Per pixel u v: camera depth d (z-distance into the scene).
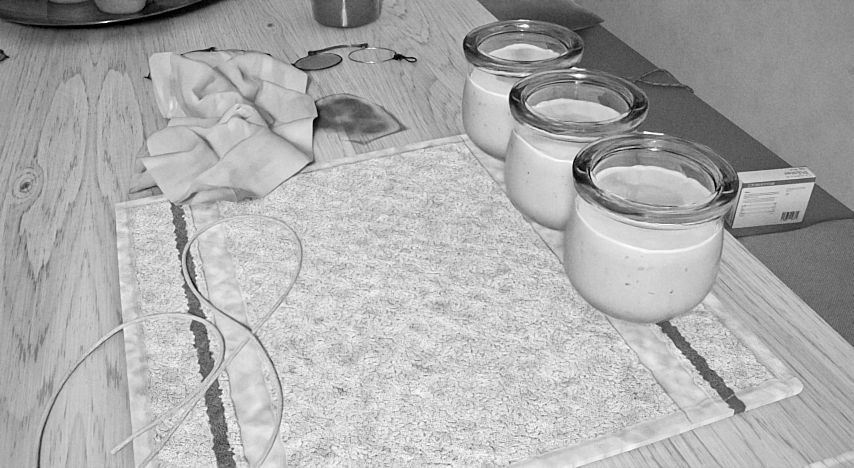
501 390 0.429
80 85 0.763
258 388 0.434
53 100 0.738
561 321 0.473
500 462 0.391
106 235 0.561
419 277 0.509
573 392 0.427
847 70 1.129
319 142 0.663
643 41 1.624
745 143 1.218
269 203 0.582
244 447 0.402
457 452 0.396
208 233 0.553
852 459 0.396
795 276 0.854
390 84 0.750
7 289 0.514
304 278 0.511
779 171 1.016
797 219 1.043
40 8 0.921
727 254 0.528
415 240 0.541
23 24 0.897
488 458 0.393
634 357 0.447
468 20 0.878
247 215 0.565
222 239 0.547
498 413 0.416
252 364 0.449
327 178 0.609
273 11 0.913
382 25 0.872
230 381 0.439
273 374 0.439
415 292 0.497
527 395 0.426
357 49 0.819
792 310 0.482
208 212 0.574
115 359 0.460
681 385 0.429
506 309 0.482
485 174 0.609
